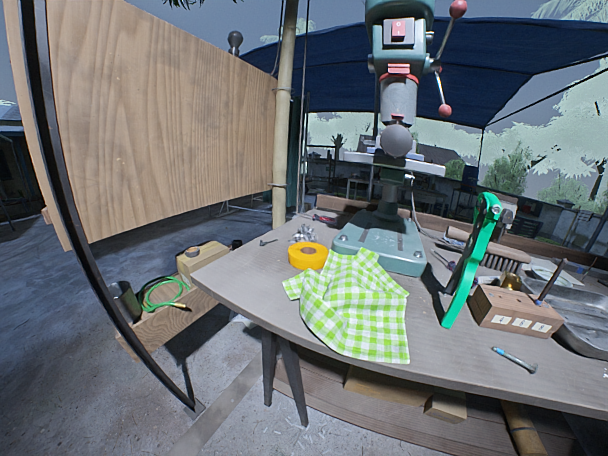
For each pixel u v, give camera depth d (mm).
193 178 463
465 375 116
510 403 299
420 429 343
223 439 429
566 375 79
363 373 477
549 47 681
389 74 257
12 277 774
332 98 3911
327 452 420
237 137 572
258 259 338
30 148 124
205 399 569
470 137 11345
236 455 384
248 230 2579
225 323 1047
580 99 4322
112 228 279
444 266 327
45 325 572
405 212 578
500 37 814
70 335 595
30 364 370
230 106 500
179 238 2164
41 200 3439
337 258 337
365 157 291
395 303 204
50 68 113
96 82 176
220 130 500
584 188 2965
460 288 169
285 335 196
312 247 354
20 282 765
